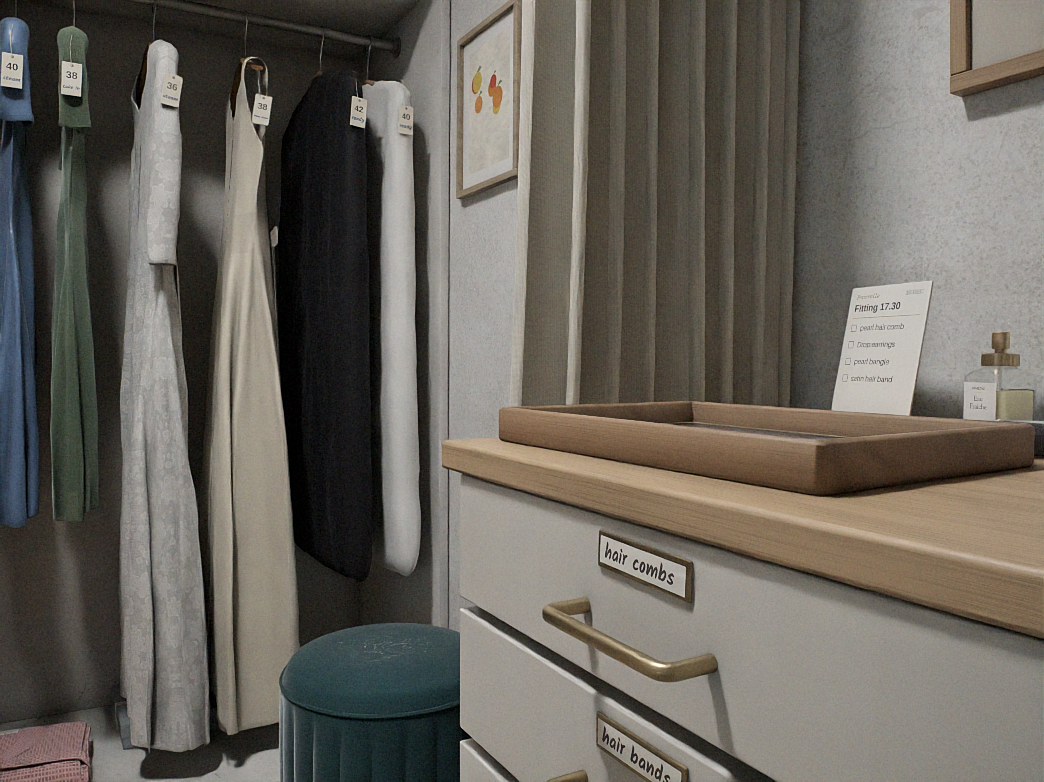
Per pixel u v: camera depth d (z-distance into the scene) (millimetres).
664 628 428
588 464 518
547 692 533
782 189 945
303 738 1366
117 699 1931
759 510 366
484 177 1671
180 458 1625
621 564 457
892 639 309
